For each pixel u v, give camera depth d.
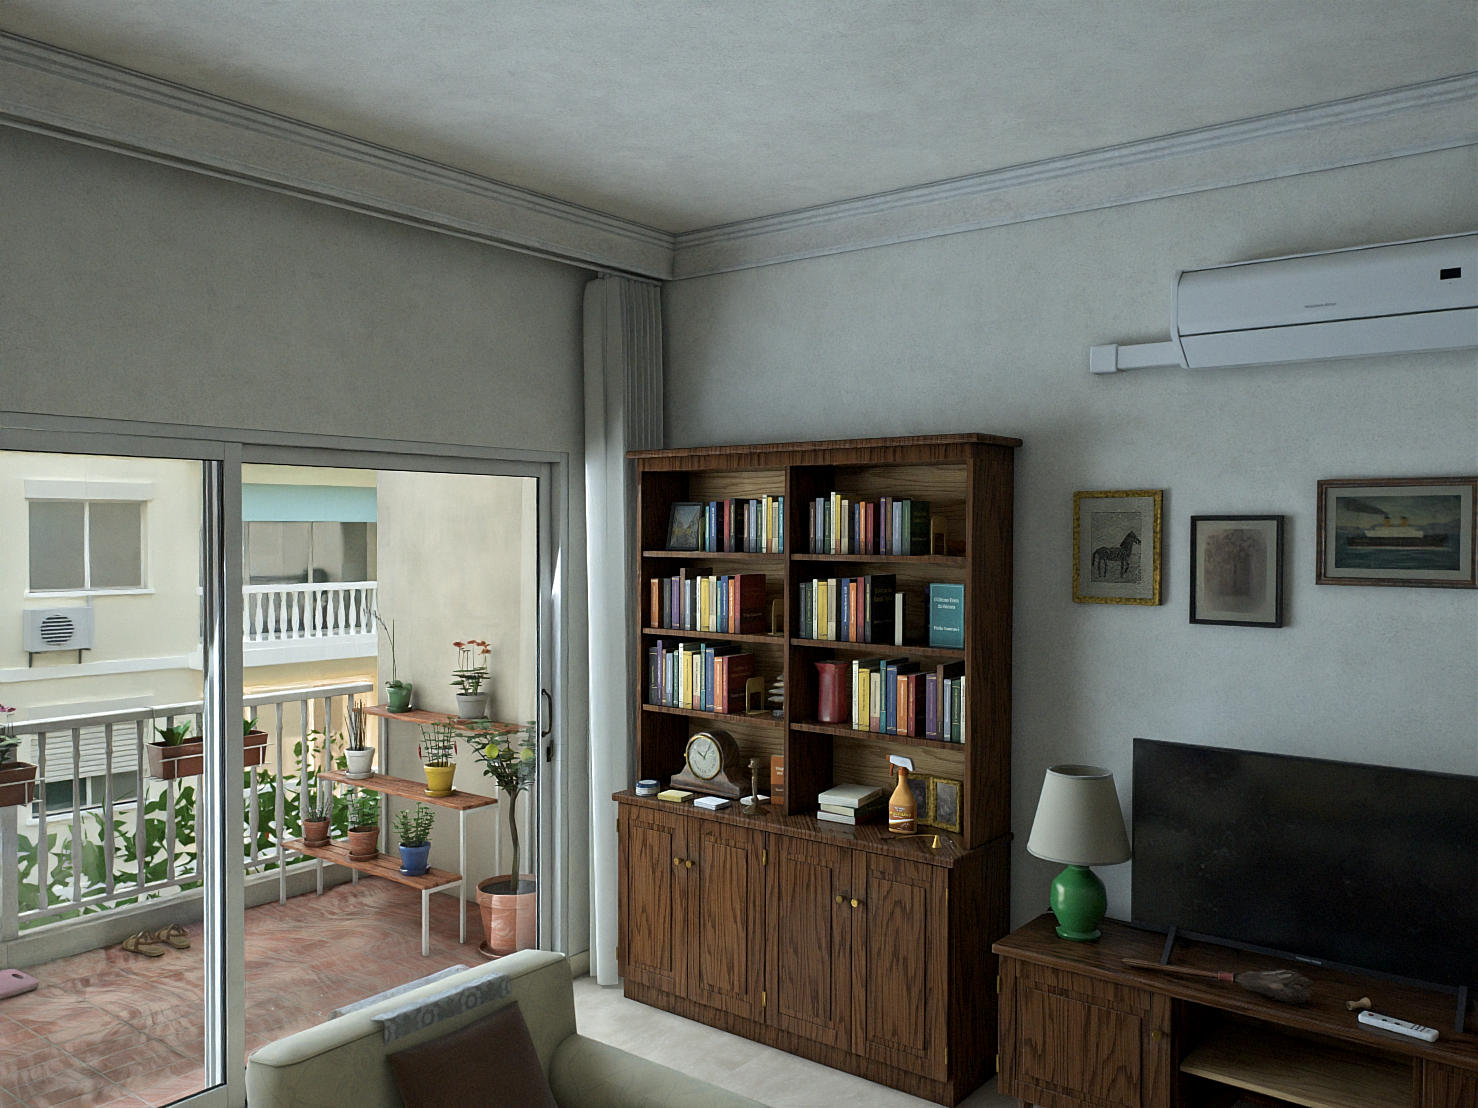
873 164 3.849
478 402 4.369
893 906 3.799
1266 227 3.480
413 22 2.785
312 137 3.518
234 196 3.618
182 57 3.001
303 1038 2.451
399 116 3.418
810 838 3.981
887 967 3.817
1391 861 3.100
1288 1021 3.033
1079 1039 3.392
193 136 3.292
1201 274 3.427
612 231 4.534
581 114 3.394
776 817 4.176
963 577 4.077
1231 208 3.540
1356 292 3.158
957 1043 3.716
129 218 3.375
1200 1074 3.230
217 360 3.584
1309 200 3.408
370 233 3.996
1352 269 3.163
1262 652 3.506
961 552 3.886
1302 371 3.426
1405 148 3.248
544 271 4.613
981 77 3.110
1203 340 3.422
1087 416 3.822
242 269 3.642
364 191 3.726
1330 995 3.164
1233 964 3.384
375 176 3.739
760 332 4.629
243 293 3.645
